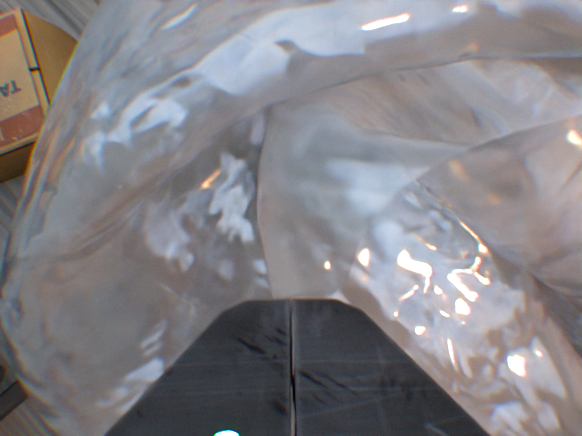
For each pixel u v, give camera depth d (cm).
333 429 6.4
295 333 8.8
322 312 9.5
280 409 6.8
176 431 6.4
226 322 9.2
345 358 8.0
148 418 6.7
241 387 7.3
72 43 29.6
